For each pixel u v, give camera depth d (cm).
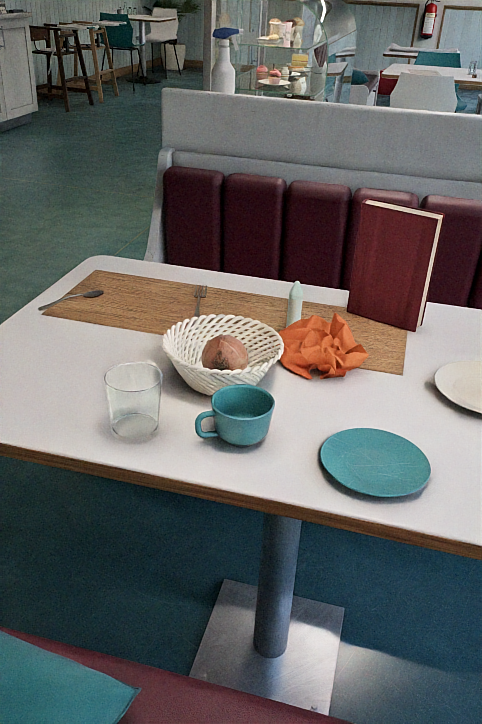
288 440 97.3
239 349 104.7
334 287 205.8
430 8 910.8
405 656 153.2
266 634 146.1
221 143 209.3
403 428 101.3
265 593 140.7
